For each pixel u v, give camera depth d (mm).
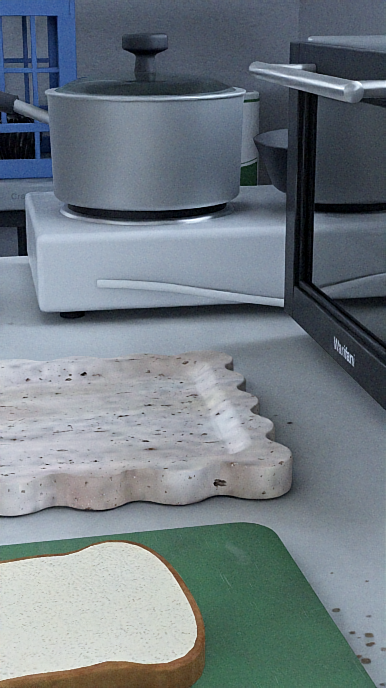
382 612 513
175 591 483
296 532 591
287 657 458
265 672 448
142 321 984
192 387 772
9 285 1110
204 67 2384
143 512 614
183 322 980
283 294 1002
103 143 974
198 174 990
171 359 808
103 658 434
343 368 781
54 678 422
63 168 1012
